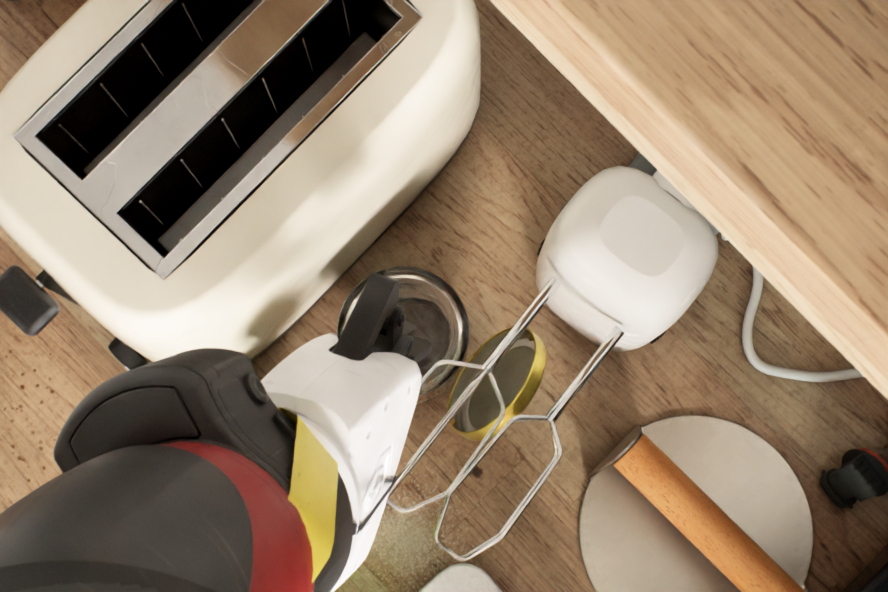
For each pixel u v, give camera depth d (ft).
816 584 2.878
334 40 2.577
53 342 2.937
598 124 3.007
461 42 2.424
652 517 2.888
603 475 2.899
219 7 2.570
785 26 1.148
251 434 1.612
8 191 2.345
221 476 1.450
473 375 2.856
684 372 2.935
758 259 1.219
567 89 3.018
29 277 2.425
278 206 2.344
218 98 2.365
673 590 2.868
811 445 2.916
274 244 2.354
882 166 1.132
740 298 2.957
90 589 1.220
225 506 1.405
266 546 1.448
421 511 2.893
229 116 2.425
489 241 2.971
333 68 2.615
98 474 1.380
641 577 2.871
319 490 1.633
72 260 2.330
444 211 2.980
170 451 1.467
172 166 2.384
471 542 2.885
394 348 2.128
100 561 1.243
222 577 1.322
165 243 2.568
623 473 2.684
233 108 2.411
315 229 2.441
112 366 2.931
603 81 1.190
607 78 1.176
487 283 2.959
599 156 2.998
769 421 2.922
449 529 2.889
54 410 2.918
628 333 2.512
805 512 2.891
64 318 2.944
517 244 2.971
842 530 2.893
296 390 1.812
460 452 2.910
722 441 2.910
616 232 2.334
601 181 2.377
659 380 2.933
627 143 3.002
